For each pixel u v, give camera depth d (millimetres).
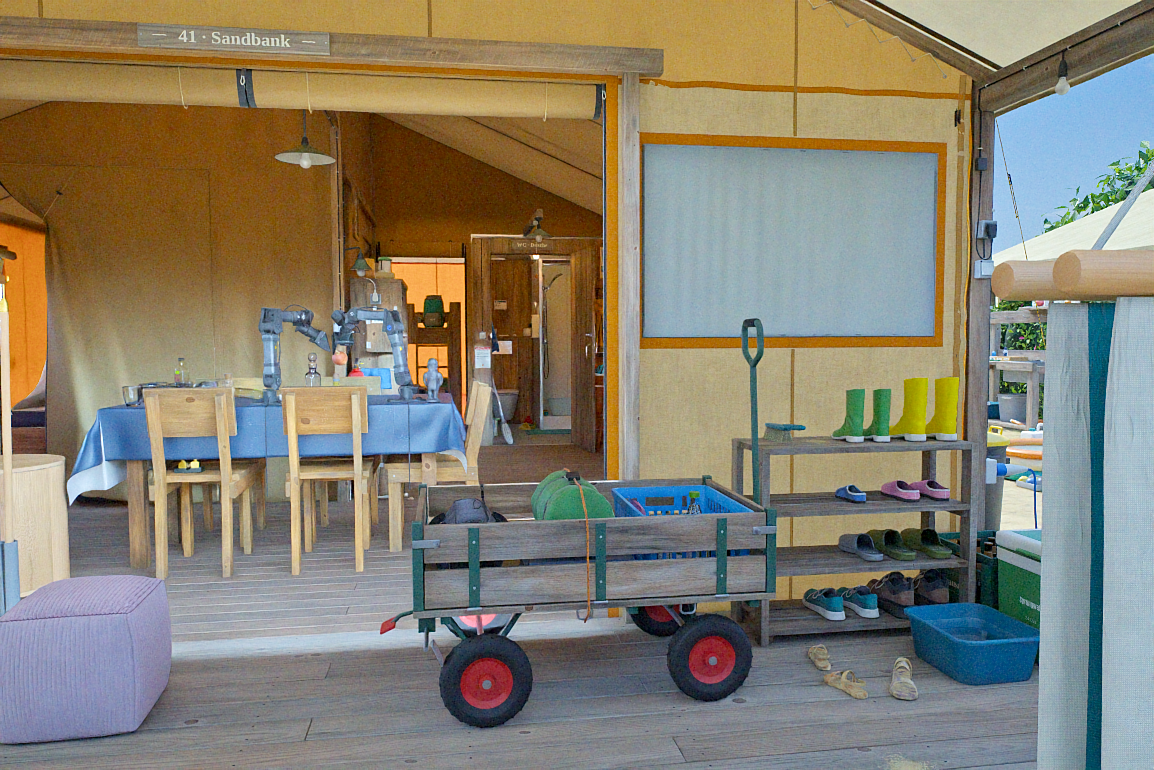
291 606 3401
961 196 3384
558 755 2175
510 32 3060
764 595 2470
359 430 3858
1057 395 588
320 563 4055
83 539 4568
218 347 5430
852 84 3283
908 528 3285
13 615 2224
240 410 3916
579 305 8163
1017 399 7917
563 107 3148
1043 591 592
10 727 2213
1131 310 528
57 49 2794
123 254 5301
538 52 3000
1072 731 597
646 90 3153
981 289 3431
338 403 3875
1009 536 2890
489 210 8336
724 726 2333
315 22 2950
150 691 2351
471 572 2327
